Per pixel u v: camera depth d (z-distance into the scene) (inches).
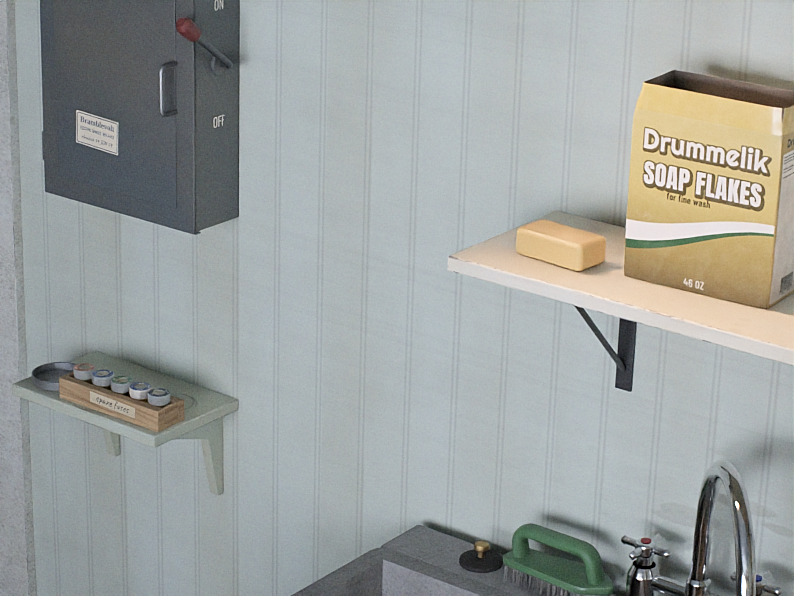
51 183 123.15
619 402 107.10
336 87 113.10
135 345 128.23
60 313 131.72
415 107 110.17
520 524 113.24
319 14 112.49
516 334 110.02
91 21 117.45
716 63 98.49
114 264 127.48
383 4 109.67
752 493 103.56
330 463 120.74
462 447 114.33
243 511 126.24
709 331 91.38
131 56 116.24
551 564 108.80
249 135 117.89
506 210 108.30
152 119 116.52
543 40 104.14
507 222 108.46
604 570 110.54
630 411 106.82
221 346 123.67
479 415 113.00
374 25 110.40
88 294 129.64
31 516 138.63
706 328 91.43
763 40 96.65
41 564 139.64
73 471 135.01
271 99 116.18
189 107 114.68
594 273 97.43
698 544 102.28
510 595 108.43
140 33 115.35
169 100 115.33
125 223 125.94
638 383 106.06
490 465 113.45
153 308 126.38
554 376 109.21
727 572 105.72
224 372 124.09
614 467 108.37
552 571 108.06
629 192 95.70
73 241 129.21
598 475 109.14
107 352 129.97
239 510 126.43
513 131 106.72
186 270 123.80
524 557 109.47
